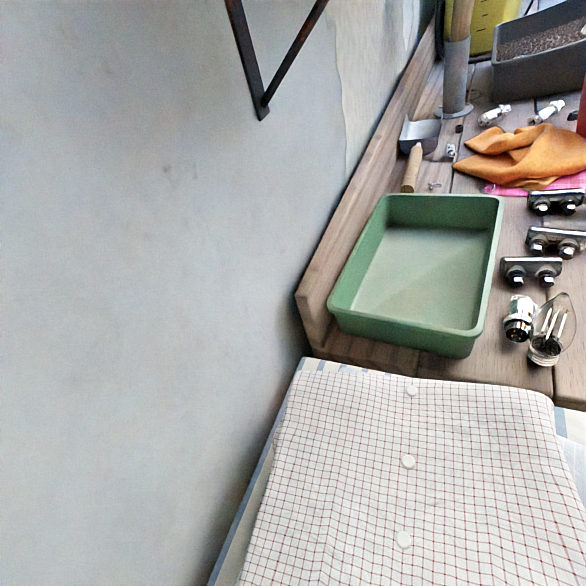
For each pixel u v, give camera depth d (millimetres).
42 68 174
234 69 299
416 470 274
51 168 179
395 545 247
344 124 539
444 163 674
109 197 208
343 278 452
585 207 509
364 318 401
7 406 173
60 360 192
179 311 267
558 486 241
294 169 411
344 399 315
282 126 378
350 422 305
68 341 195
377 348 429
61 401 195
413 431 292
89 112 193
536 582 222
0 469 174
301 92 409
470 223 525
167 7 233
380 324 404
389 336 414
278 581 247
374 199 597
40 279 179
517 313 384
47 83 175
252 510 320
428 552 241
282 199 392
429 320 434
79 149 190
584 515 233
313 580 242
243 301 341
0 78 161
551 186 552
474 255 490
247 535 308
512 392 285
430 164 683
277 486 287
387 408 309
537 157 557
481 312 368
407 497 265
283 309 419
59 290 188
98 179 201
